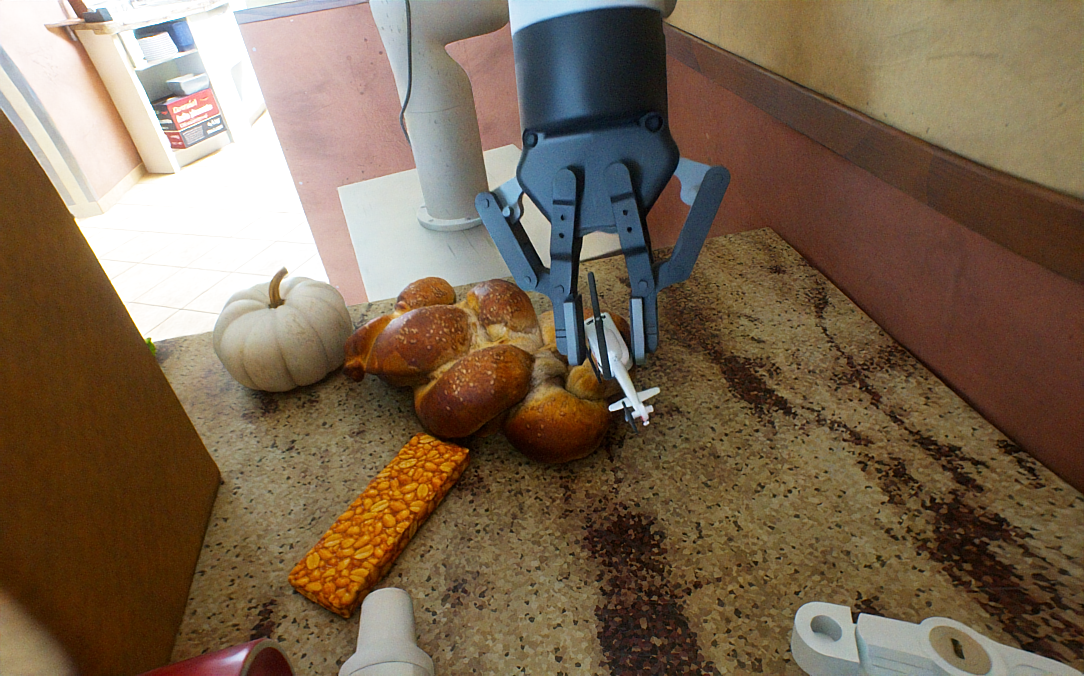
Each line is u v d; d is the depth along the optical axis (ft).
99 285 1.102
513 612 1.053
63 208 1.048
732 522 1.137
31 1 11.884
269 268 9.341
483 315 1.412
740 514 1.148
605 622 1.017
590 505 1.208
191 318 8.404
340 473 1.374
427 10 2.398
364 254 2.764
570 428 1.233
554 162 1.068
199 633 1.105
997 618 0.956
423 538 1.201
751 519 1.137
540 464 1.311
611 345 1.107
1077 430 1.103
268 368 1.534
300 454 1.442
